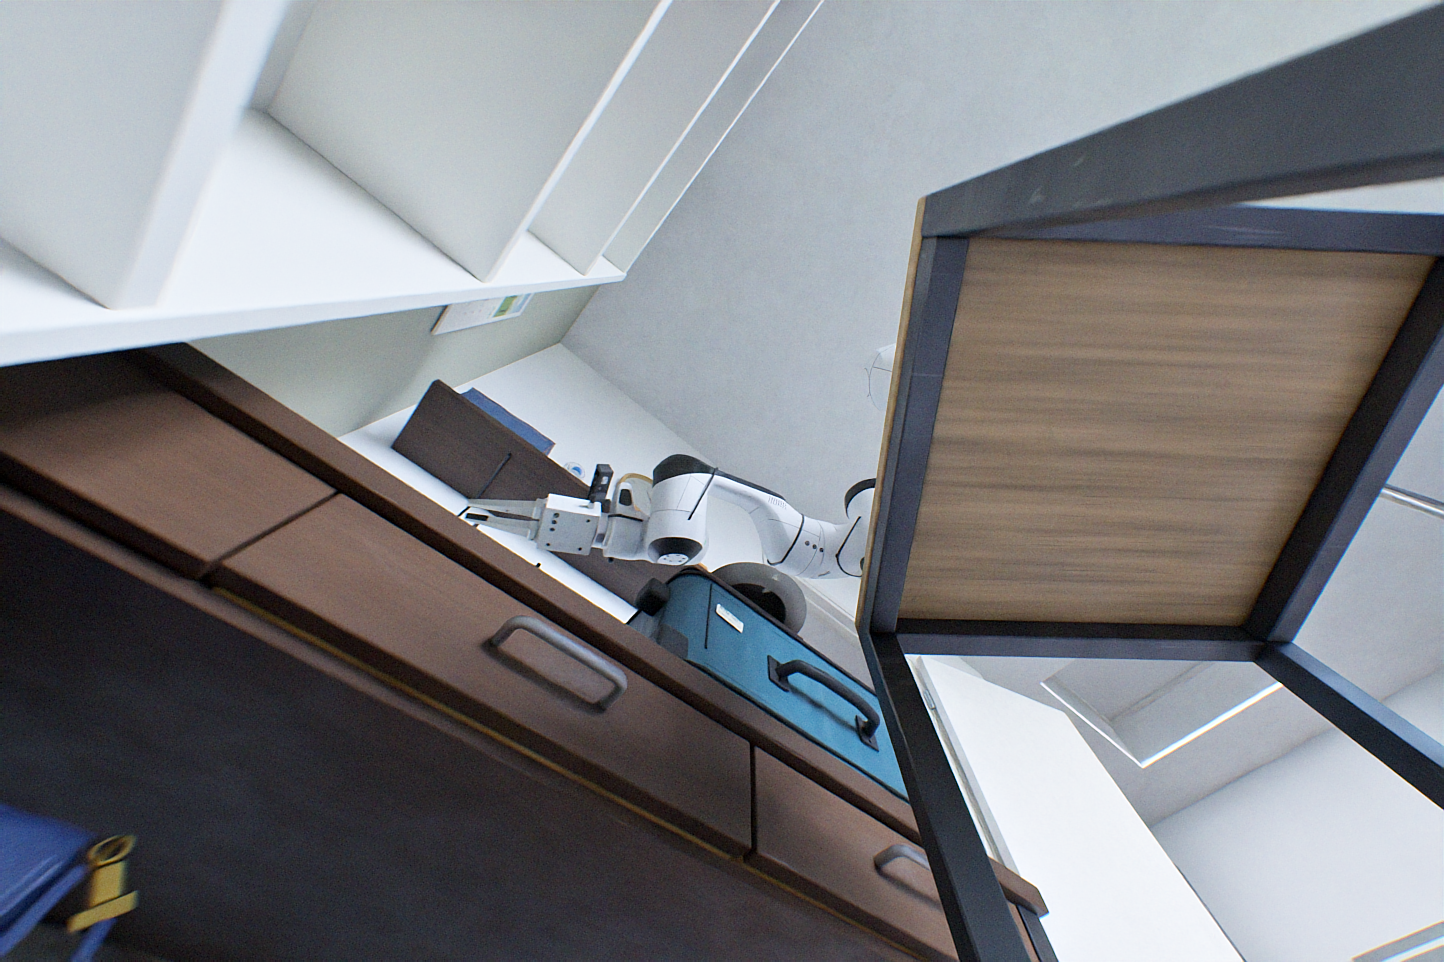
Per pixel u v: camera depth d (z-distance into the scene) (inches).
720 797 15.68
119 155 6.84
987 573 16.94
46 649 11.20
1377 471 14.49
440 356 45.31
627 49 15.93
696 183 77.10
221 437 13.16
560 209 28.91
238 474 12.75
